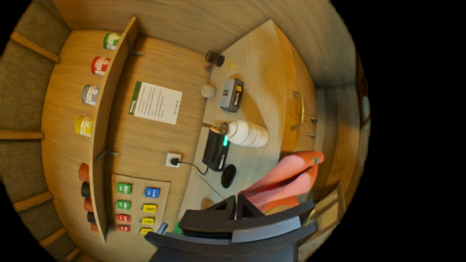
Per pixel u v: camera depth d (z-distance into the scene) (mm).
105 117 549
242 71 470
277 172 111
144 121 686
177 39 674
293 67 302
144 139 687
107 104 540
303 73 358
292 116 278
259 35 359
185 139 761
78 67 540
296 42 315
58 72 482
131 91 660
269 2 204
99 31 563
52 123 482
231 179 382
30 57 199
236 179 375
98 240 513
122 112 647
